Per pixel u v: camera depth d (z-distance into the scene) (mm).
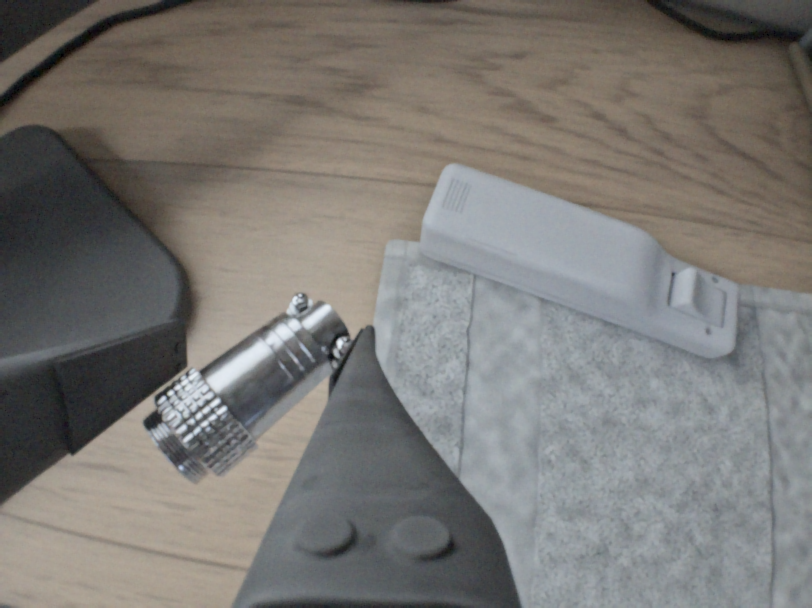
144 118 230
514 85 244
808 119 252
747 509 173
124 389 102
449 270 203
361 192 218
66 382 81
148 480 173
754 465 179
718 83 255
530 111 239
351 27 255
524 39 257
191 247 206
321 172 221
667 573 165
